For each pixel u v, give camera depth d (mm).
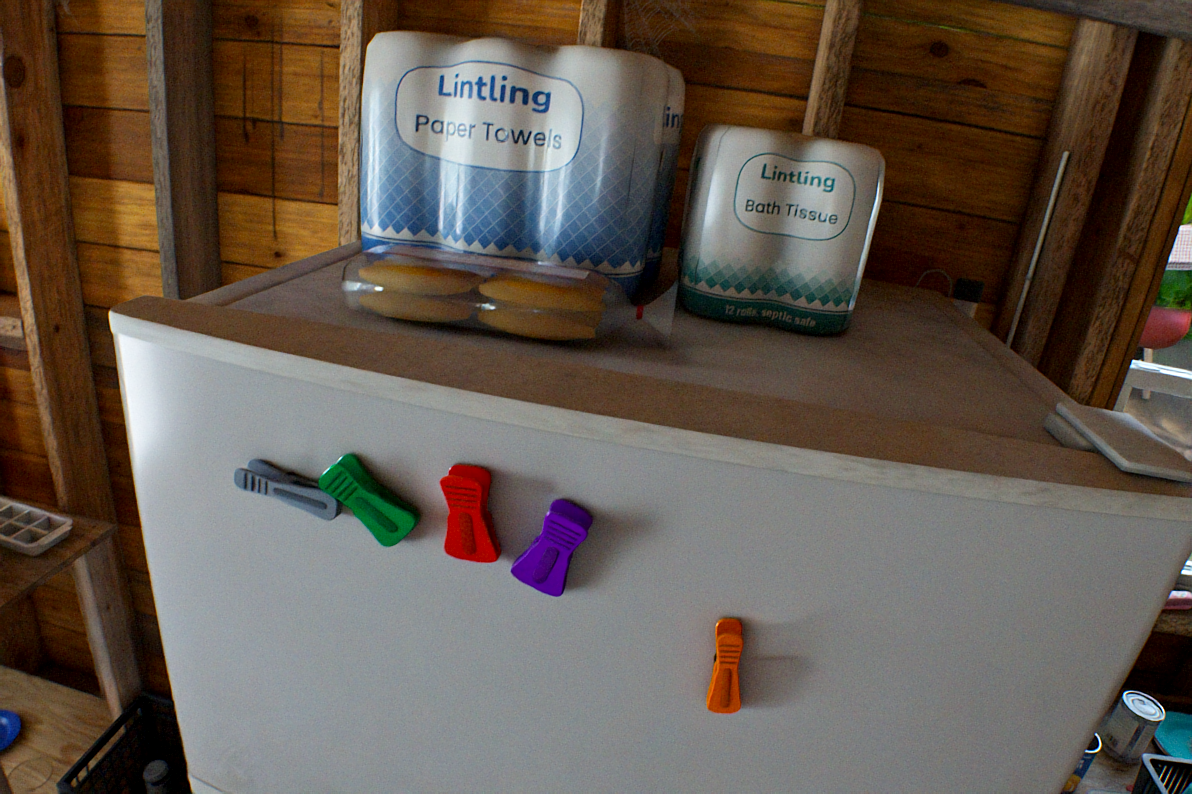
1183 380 1259
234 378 534
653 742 575
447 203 785
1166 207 1094
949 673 524
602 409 486
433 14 1314
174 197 1380
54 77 1453
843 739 555
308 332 560
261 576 600
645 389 530
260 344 524
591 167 718
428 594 559
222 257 1566
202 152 1435
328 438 529
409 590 562
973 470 465
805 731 554
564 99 710
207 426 560
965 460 479
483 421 494
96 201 1566
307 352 520
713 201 744
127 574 1981
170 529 618
